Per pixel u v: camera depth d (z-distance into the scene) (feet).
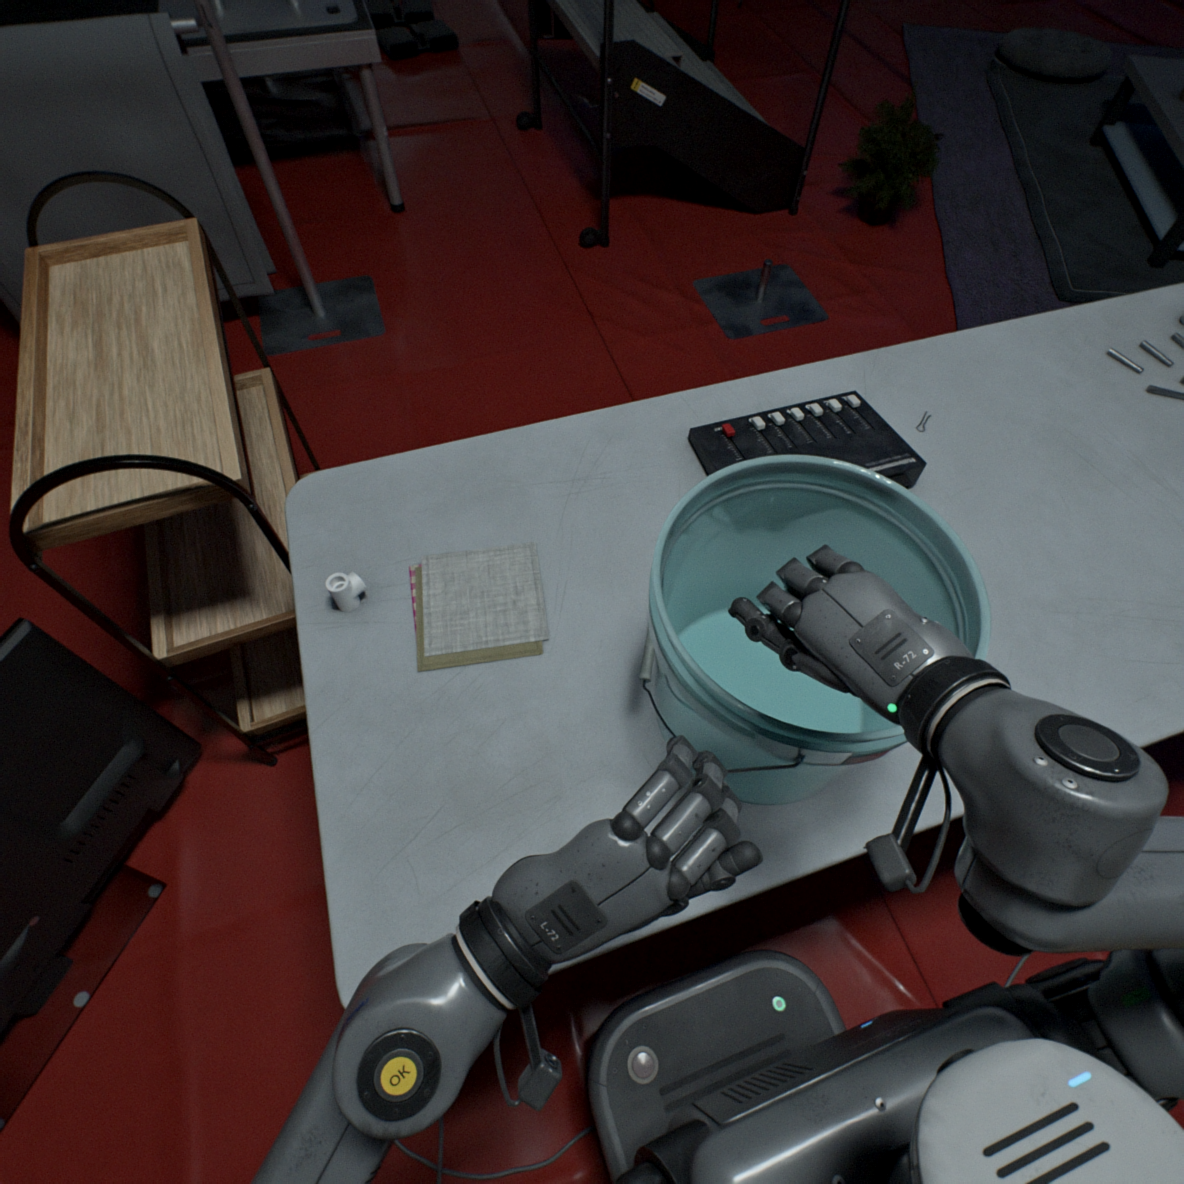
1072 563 3.292
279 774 5.046
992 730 1.155
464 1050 1.243
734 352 7.708
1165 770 5.271
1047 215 9.241
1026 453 3.671
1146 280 8.549
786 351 7.745
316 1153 1.370
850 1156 1.562
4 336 7.497
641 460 3.559
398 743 2.720
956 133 10.524
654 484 3.475
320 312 7.766
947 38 12.436
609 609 3.076
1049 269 8.623
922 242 8.995
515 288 8.211
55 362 3.505
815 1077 1.747
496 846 2.526
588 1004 4.339
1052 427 3.783
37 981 4.115
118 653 5.523
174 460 2.772
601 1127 3.380
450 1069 1.234
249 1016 4.251
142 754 4.329
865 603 1.449
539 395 7.245
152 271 3.929
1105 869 1.050
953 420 3.788
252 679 4.982
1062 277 8.489
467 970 1.290
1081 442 3.728
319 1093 1.388
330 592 2.903
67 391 3.397
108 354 3.548
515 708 2.813
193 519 4.366
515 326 7.835
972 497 3.494
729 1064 3.511
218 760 5.087
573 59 11.630
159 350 3.575
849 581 1.486
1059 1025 1.784
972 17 13.151
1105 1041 1.790
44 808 3.852
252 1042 4.182
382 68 11.239
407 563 3.175
